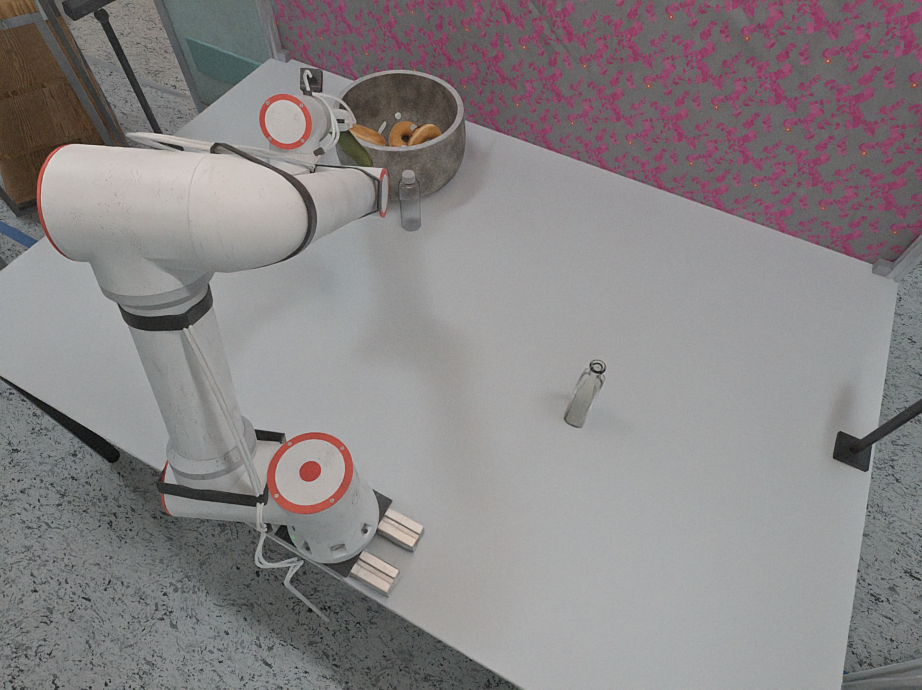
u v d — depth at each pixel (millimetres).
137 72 2929
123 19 3190
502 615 942
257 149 711
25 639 1546
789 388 1184
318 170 930
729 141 1315
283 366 1185
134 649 1540
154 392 700
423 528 977
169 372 665
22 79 2095
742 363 1214
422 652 1551
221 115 1618
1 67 2132
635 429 1127
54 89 2424
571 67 1363
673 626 939
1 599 1598
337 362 1193
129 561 1659
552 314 1272
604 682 894
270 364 1187
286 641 1558
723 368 1207
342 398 1148
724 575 983
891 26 1023
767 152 1293
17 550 1668
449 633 925
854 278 1348
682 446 1110
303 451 814
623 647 920
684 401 1162
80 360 1181
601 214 1442
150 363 661
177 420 714
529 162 1541
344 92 1393
